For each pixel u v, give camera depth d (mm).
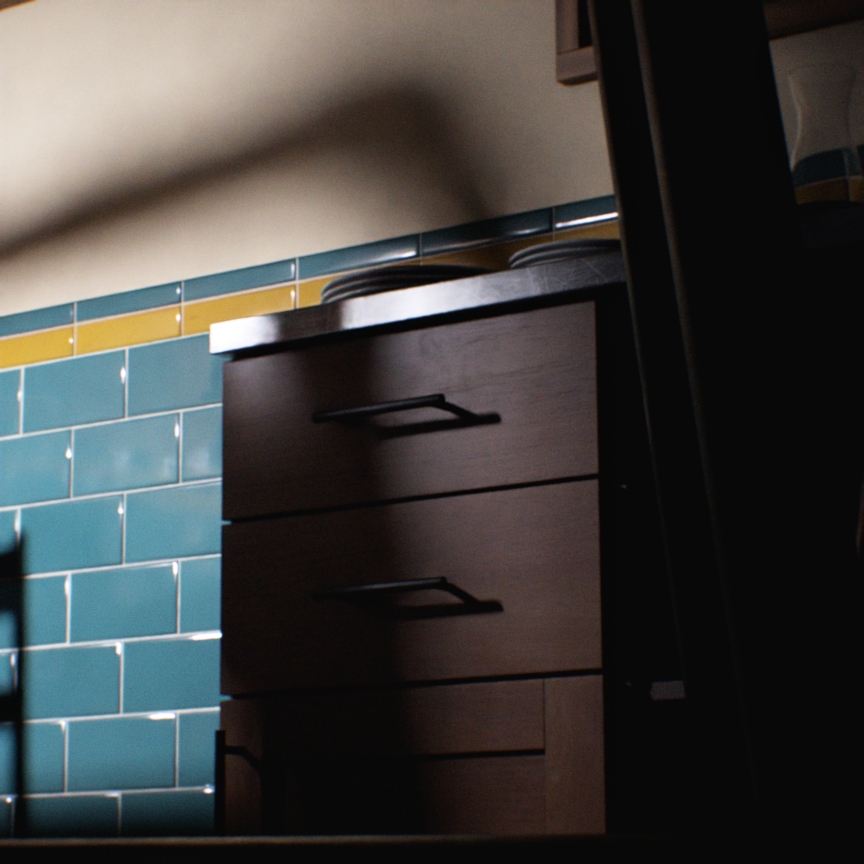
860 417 2745
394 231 3196
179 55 3468
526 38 3116
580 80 3048
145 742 3319
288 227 3303
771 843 375
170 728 3296
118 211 3494
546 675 2504
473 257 3115
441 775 2547
